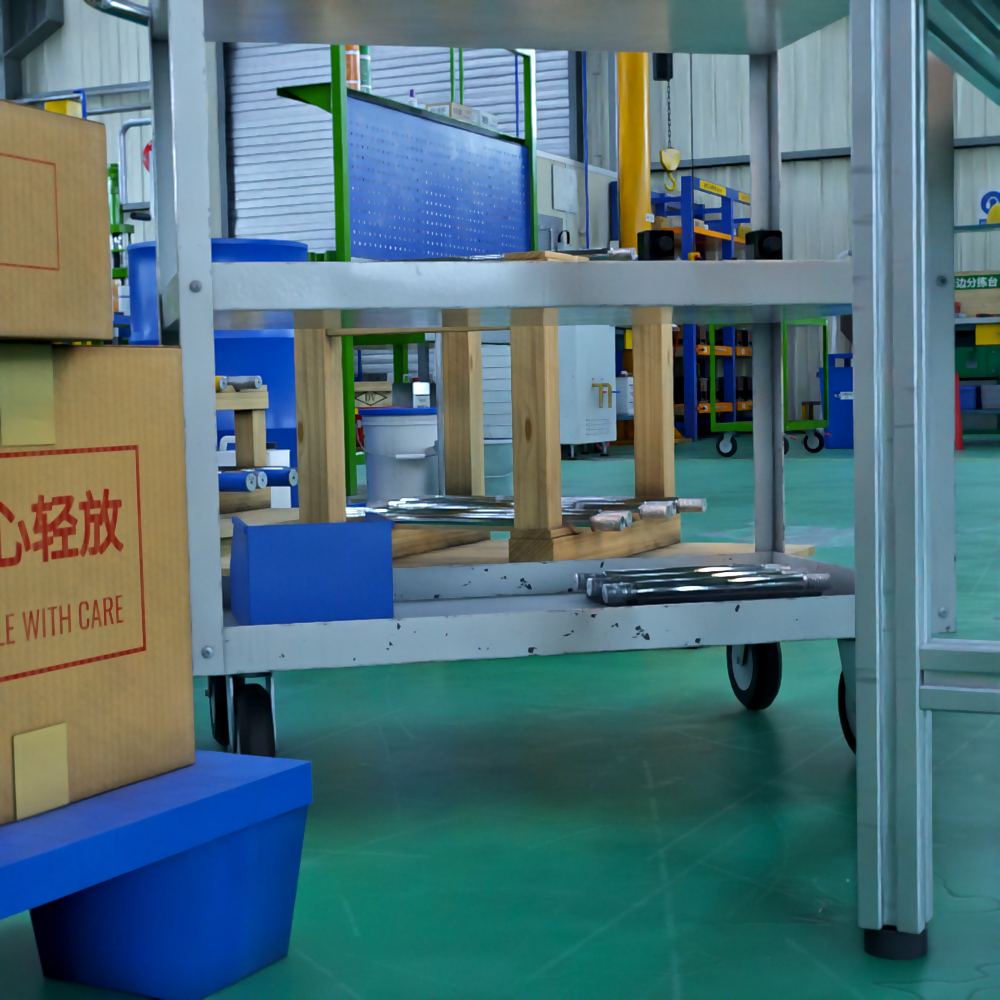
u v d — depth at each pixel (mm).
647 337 3280
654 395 3282
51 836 1059
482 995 1174
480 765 1894
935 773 1809
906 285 1193
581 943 1280
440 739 2041
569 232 12246
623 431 12531
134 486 1194
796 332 14574
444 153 6803
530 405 2782
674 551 3166
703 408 12833
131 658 1192
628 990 1178
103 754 1168
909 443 1199
